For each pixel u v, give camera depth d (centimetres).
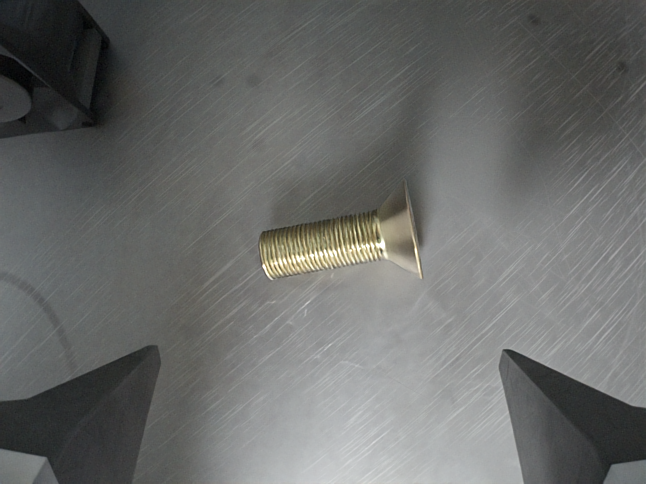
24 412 8.4
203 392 17.0
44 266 18.0
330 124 18.2
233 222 17.8
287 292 17.4
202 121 18.5
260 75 18.6
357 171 17.9
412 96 18.2
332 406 16.8
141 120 18.6
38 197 18.4
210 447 16.7
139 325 17.5
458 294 17.1
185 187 18.1
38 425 8.0
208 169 18.2
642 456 7.2
